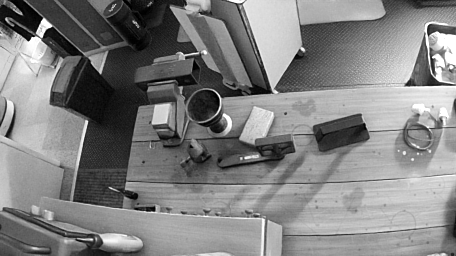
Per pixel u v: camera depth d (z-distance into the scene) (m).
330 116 0.784
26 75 3.011
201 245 0.410
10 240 0.306
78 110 1.952
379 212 0.652
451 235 0.566
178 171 0.855
